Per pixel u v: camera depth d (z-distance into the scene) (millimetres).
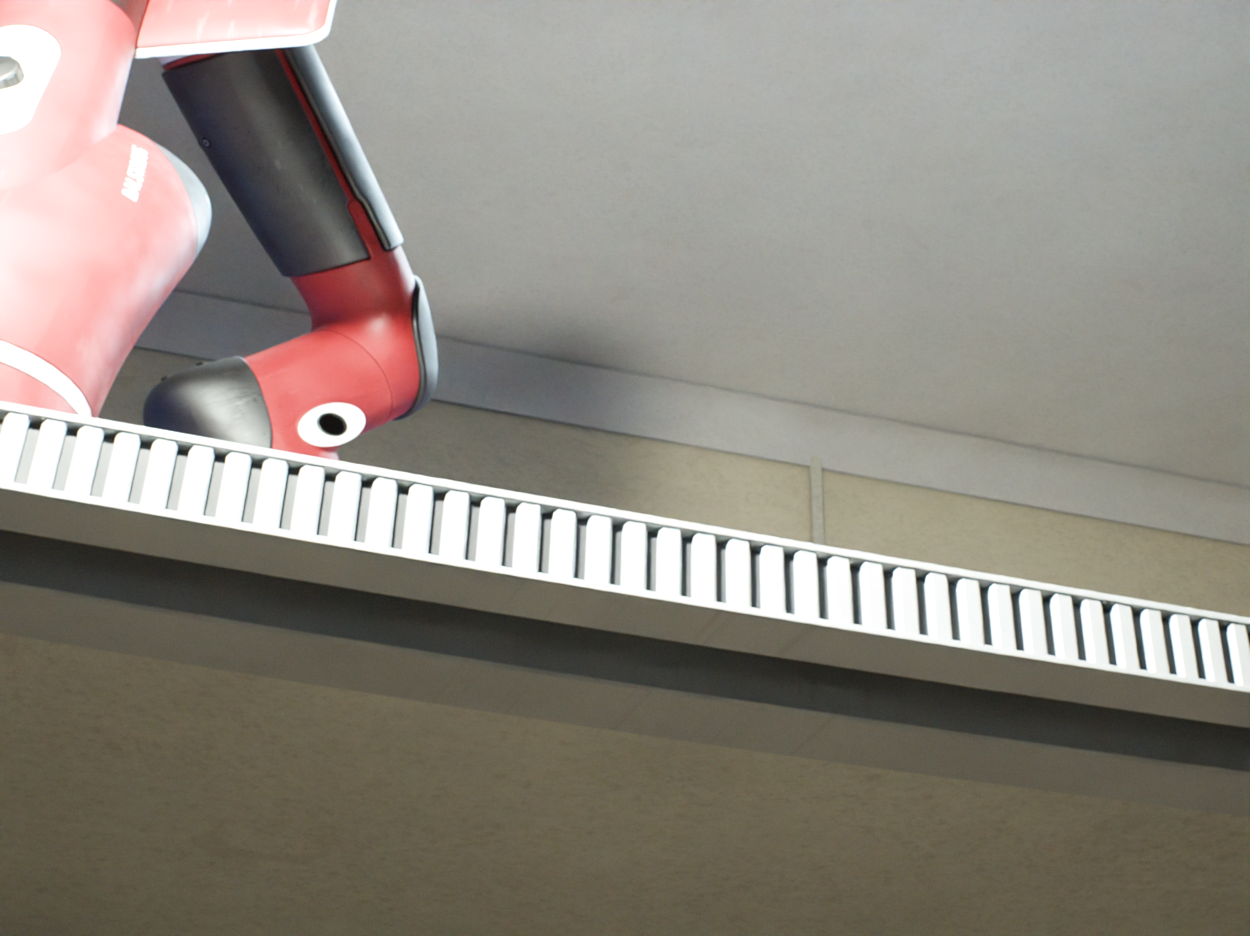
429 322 1536
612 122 2937
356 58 2836
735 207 3081
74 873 1127
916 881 1117
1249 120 2907
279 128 1470
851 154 2984
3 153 1023
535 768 1009
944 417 3495
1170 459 3586
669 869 1105
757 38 2800
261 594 837
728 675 879
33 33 1098
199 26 1179
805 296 3246
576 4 2752
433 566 823
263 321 3292
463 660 846
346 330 1514
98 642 839
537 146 2979
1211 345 3329
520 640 859
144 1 1181
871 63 2835
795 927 1170
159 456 815
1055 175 3012
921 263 3178
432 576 829
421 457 3272
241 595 833
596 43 2811
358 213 1502
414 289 1531
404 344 1516
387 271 1514
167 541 811
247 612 829
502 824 1061
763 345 3346
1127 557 3570
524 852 1089
